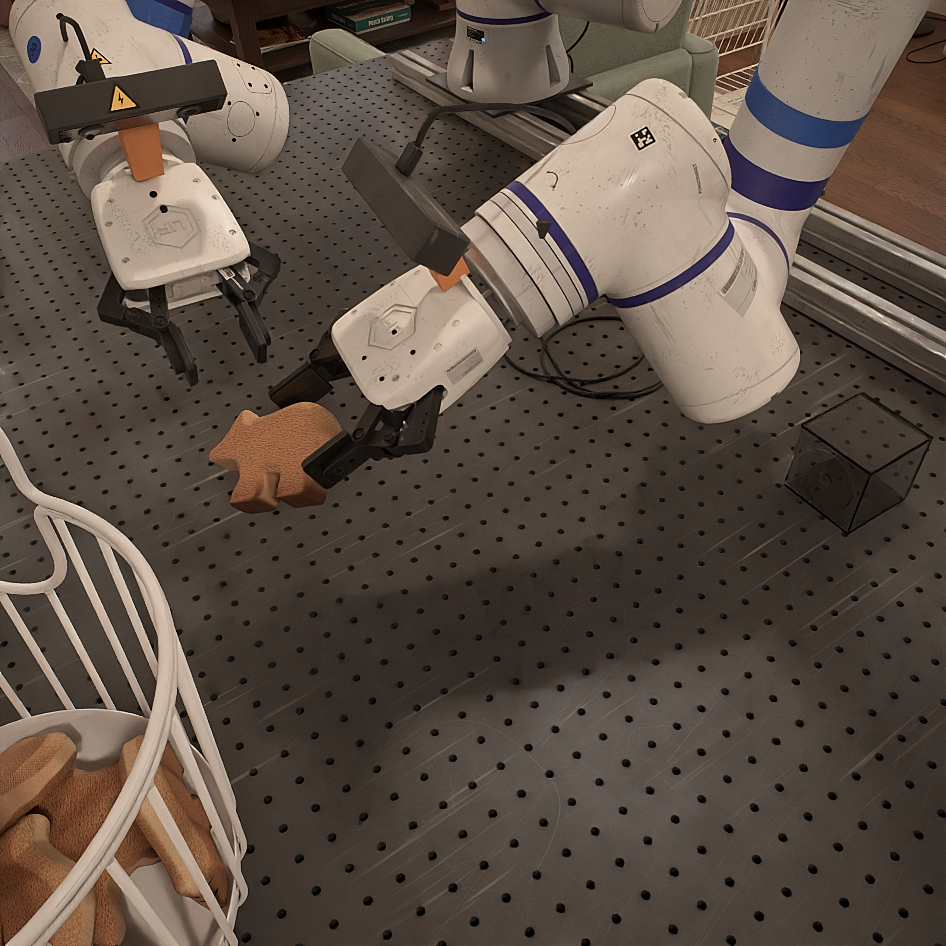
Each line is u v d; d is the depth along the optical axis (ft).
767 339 2.024
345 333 2.021
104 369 3.243
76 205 4.186
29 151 10.958
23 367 3.273
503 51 4.318
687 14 6.958
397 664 2.275
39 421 3.064
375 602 2.422
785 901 1.822
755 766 2.035
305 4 11.192
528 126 4.292
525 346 3.233
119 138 2.175
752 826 1.936
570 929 1.802
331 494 2.728
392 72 5.130
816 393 2.973
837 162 2.131
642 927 1.798
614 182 1.823
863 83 1.937
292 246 3.824
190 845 1.712
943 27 12.665
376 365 1.919
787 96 1.995
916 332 2.974
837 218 3.537
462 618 2.397
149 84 1.960
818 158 2.076
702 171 1.840
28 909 1.600
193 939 1.798
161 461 2.870
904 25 1.848
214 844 1.918
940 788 1.979
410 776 2.054
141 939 1.804
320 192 4.174
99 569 2.550
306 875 1.902
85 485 2.805
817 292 3.197
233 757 2.108
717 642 2.281
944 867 1.857
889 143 10.097
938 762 2.023
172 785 1.737
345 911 1.846
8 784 1.713
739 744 2.076
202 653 2.326
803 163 2.082
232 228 2.215
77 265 3.787
